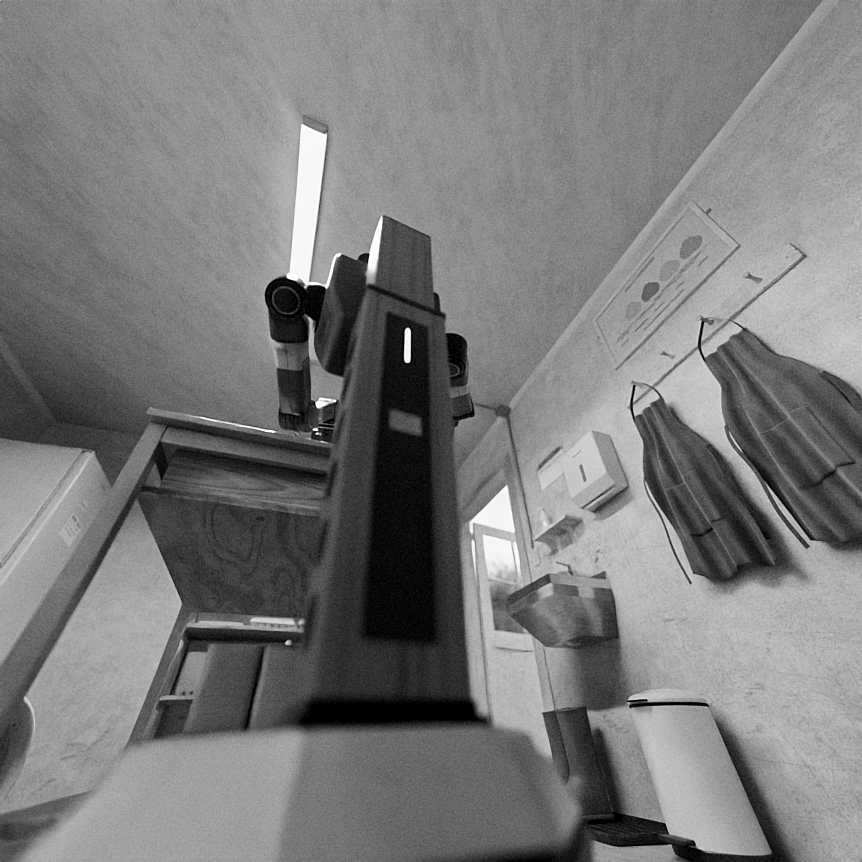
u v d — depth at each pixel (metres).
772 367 1.392
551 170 1.942
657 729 1.295
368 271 0.909
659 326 1.962
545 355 2.869
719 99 1.774
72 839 0.274
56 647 2.566
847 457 1.154
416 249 0.908
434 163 1.905
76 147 1.860
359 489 0.456
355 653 0.354
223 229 2.126
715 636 1.444
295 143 1.836
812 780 1.166
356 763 0.279
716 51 1.661
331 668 0.339
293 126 1.788
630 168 1.950
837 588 1.177
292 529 1.046
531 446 2.876
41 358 2.804
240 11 1.538
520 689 3.208
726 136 1.850
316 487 1.043
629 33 1.606
